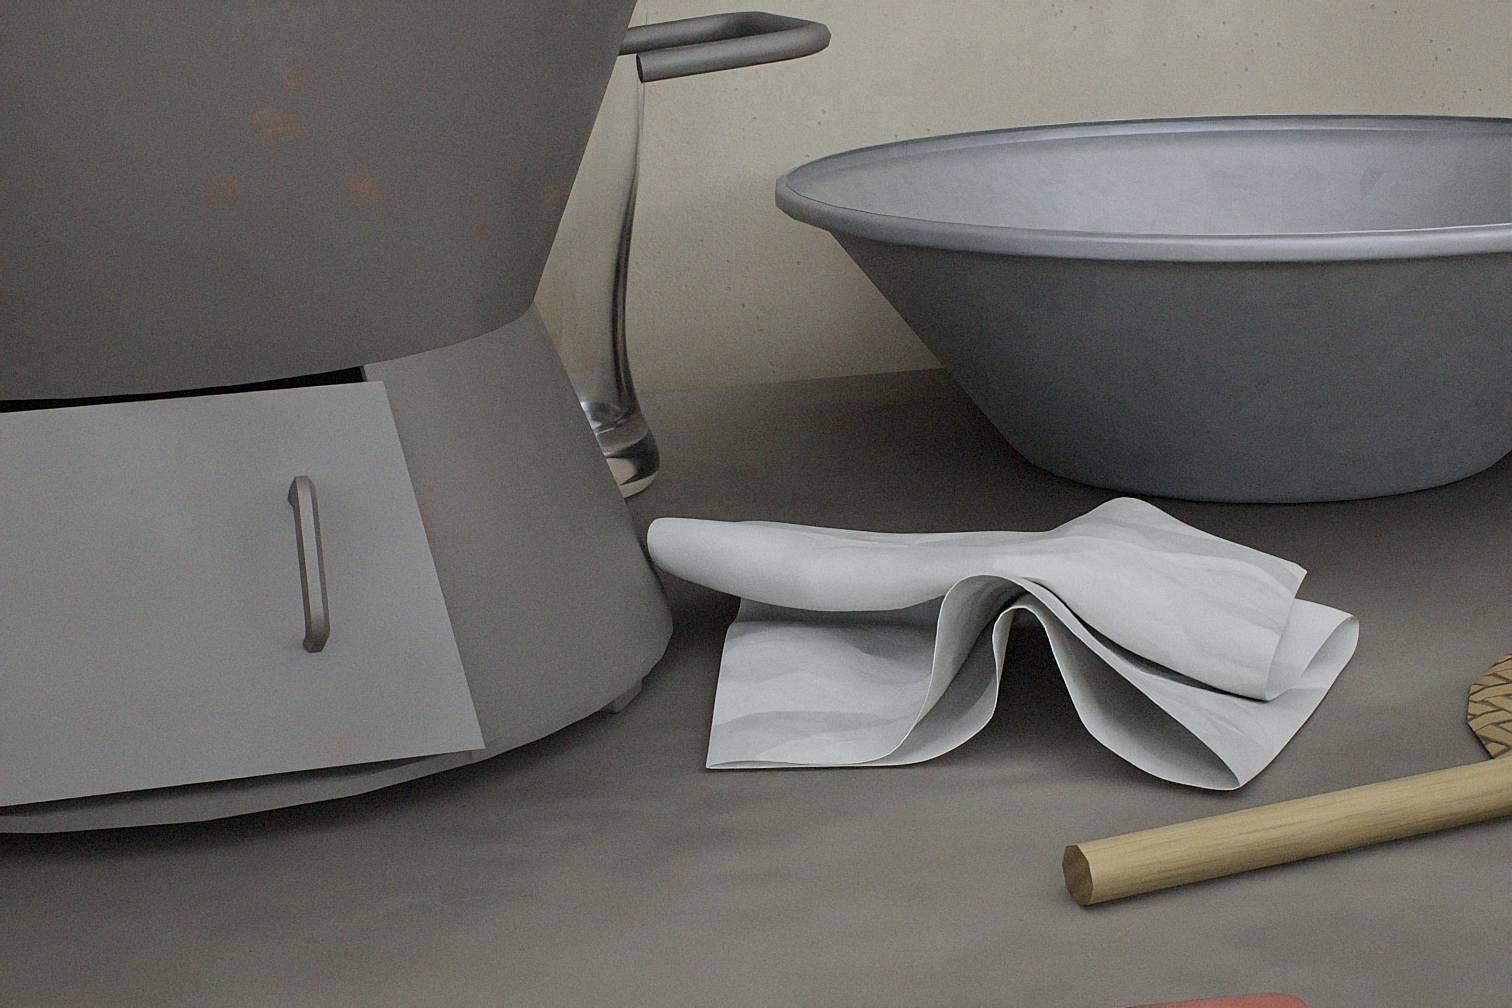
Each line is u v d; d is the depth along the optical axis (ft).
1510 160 3.304
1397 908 1.720
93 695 1.888
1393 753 2.013
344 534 1.945
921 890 1.781
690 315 3.517
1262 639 2.090
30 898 1.828
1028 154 3.453
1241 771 1.927
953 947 1.685
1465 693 2.148
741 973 1.658
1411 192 3.376
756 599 2.288
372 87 1.846
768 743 2.055
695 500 2.910
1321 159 3.453
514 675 2.030
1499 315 2.554
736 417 3.342
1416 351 2.572
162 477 1.920
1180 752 2.008
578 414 2.256
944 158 3.385
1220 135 3.508
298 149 1.842
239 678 1.913
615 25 2.094
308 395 1.953
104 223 1.822
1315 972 1.627
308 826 1.947
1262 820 1.773
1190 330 2.561
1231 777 1.956
